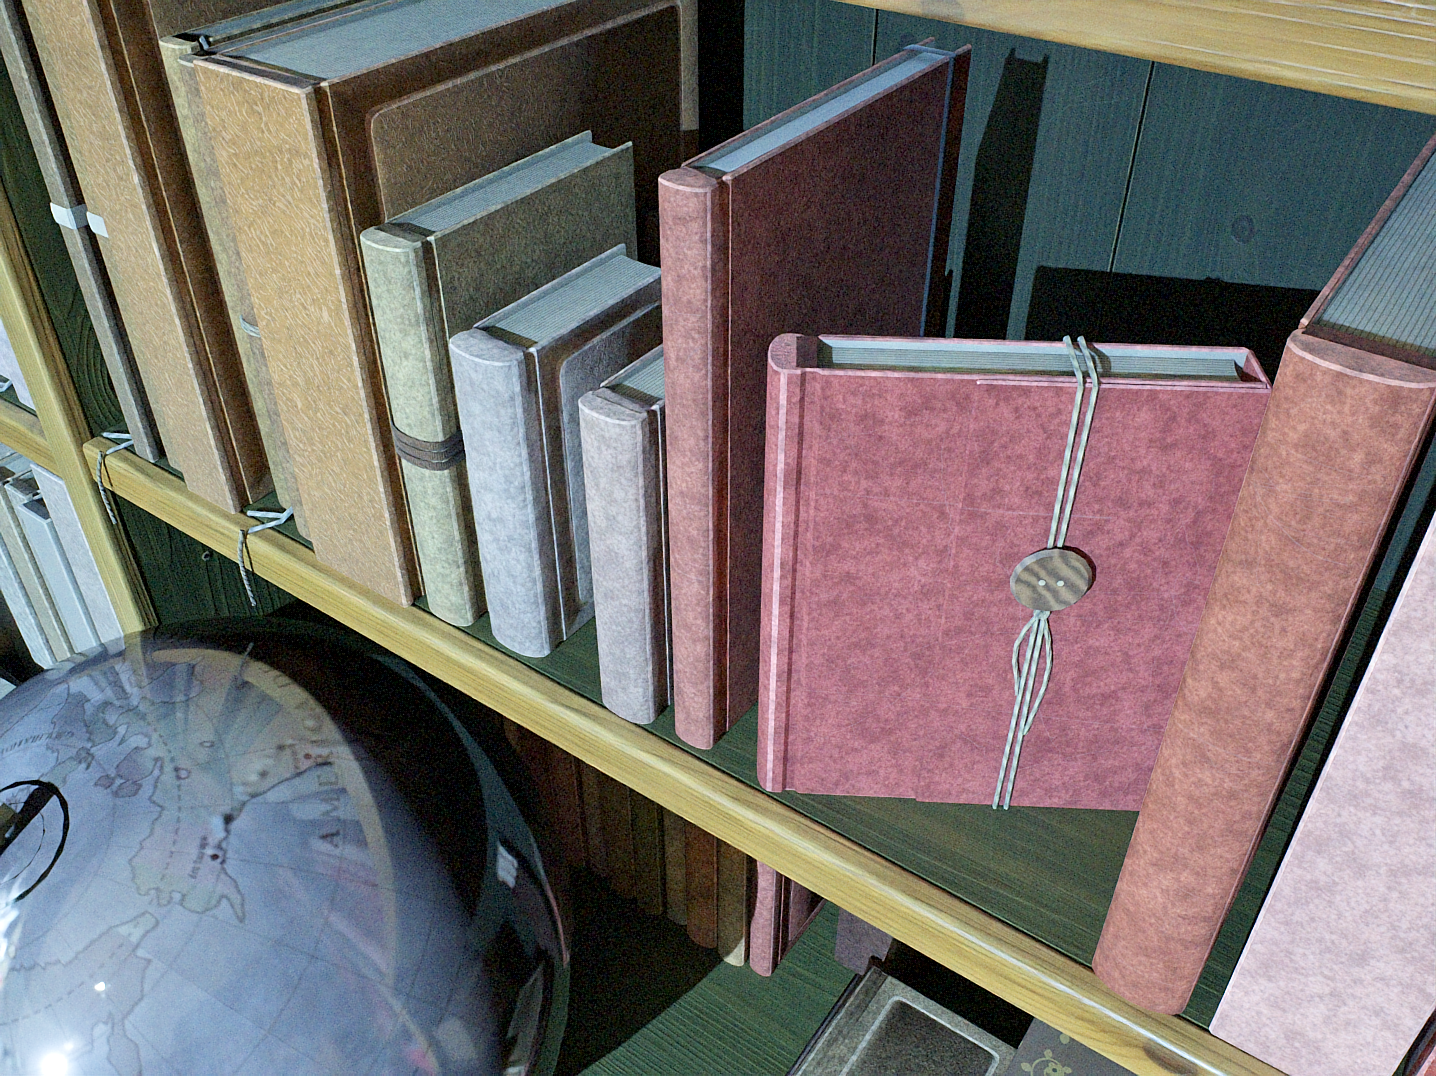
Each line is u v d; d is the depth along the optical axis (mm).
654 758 512
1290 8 238
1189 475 392
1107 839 479
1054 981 432
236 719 576
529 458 496
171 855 528
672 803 517
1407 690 309
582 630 573
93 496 714
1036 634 436
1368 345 283
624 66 574
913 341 395
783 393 385
